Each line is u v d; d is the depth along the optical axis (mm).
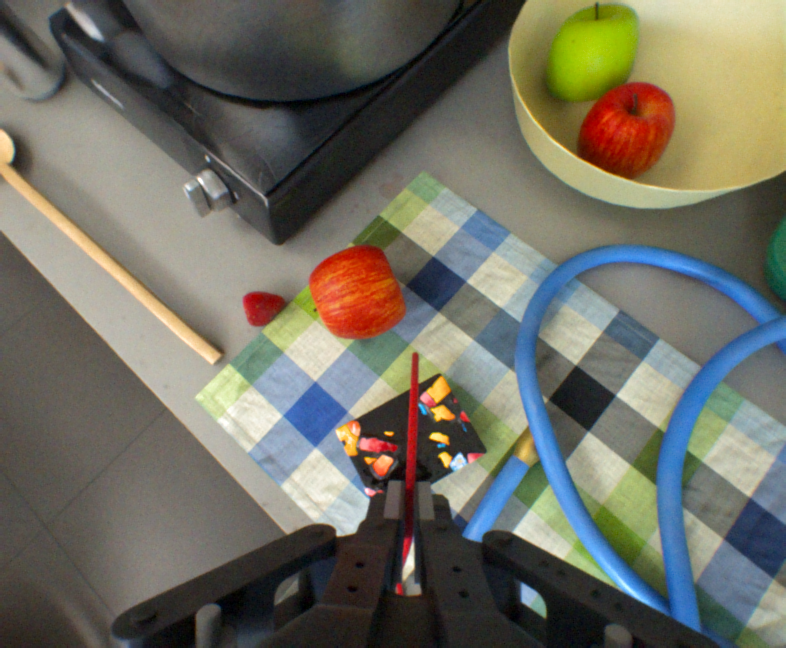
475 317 321
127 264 350
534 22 330
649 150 297
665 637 81
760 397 296
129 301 340
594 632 89
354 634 72
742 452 285
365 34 269
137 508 1149
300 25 251
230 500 1144
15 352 1298
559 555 272
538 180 355
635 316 317
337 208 356
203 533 1123
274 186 289
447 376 309
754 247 329
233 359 320
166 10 255
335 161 315
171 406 314
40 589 1102
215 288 340
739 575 264
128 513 1147
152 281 344
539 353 311
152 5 257
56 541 1135
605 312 317
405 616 88
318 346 320
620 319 315
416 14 280
